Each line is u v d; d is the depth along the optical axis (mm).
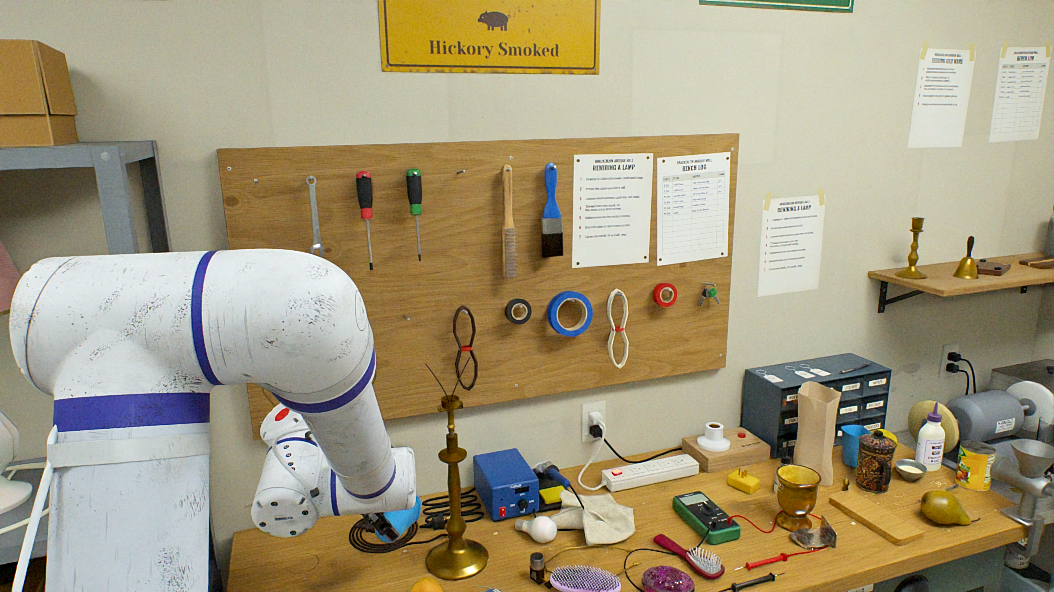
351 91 1465
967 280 1920
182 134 1379
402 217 1533
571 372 1770
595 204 1681
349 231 1502
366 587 1395
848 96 1890
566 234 1675
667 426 1949
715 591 1363
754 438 1905
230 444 1555
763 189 1869
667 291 1809
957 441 1868
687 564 1447
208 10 1344
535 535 1512
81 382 534
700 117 1755
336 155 1457
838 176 1943
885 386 1973
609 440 1895
